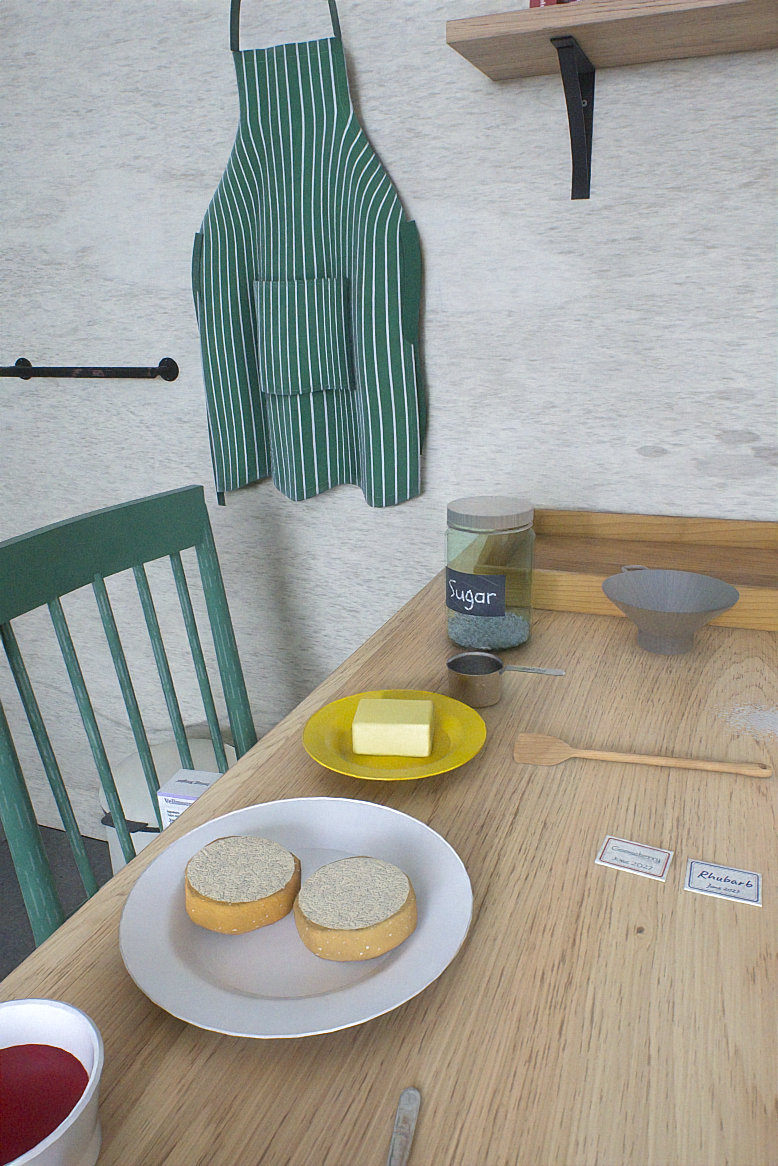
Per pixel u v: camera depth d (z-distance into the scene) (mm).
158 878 501
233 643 1179
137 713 1033
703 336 1115
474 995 432
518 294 1185
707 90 1031
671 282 1110
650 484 1198
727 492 1164
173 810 920
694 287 1102
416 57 1140
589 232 1128
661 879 512
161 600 1591
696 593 866
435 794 607
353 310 1219
